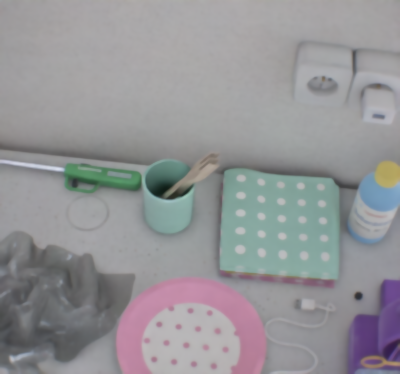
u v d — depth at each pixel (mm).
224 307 1031
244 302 1028
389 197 1037
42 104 1118
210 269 1086
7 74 1073
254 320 1013
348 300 1067
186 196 1052
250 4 930
